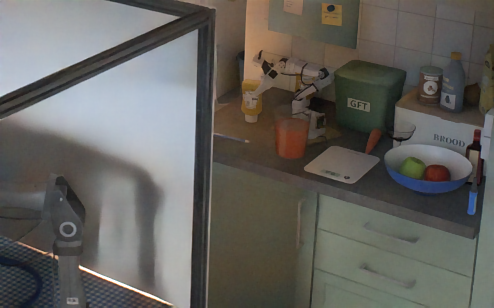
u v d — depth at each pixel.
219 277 3.687
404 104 3.495
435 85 3.465
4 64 2.963
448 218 3.107
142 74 2.682
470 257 3.127
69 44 2.803
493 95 3.371
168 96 2.649
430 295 3.233
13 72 2.949
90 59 2.174
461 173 3.271
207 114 2.562
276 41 4.007
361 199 3.245
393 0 3.698
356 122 3.676
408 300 3.282
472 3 3.199
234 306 3.679
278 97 3.966
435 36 3.641
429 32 3.650
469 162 3.255
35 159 2.979
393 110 3.672
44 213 2.327
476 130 3.267
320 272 3.442
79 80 2.123
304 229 3.438
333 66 3.894
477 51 3.569
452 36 3.606
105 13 2.706
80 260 2.968
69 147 2.891
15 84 2.956
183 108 2.631
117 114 2.762
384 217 3.260
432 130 3.429
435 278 3.209
